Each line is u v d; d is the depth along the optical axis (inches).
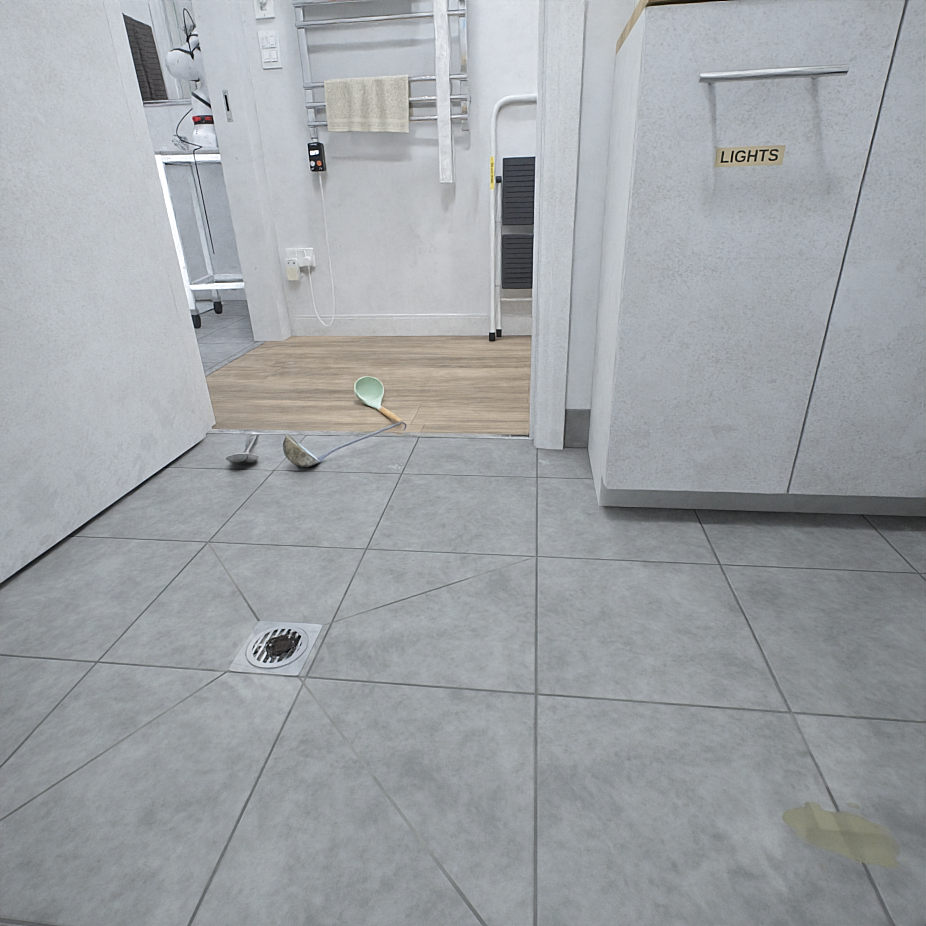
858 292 33.76
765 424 37.79
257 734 26.93
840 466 38.40
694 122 31.16
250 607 35.22
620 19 40.80
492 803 23.56
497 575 37.33
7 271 37.06
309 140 88.28
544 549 39.82
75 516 43.17
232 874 21.41
